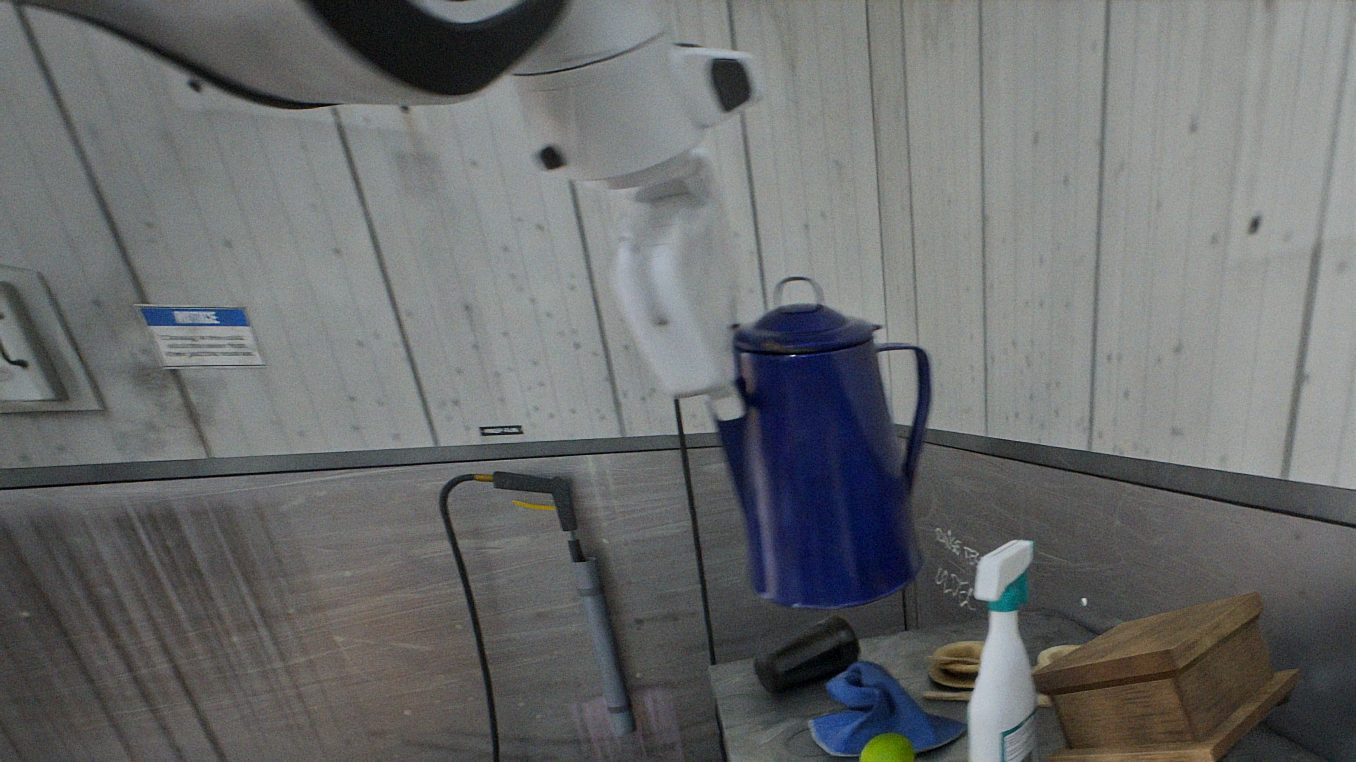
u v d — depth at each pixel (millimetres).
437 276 1521
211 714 1608
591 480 1776
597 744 2004
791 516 514
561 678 1904
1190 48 814
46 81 1218
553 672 1890
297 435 1511
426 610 1719
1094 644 773
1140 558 1073
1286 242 742
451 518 1678
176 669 1554
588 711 1963
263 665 1619
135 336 1363
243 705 1628
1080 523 1213
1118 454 1078
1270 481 815
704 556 1956
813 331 470
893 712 904
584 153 353
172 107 1287
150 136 1288
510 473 1607
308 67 270
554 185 1553
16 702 1464
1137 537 1071
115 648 1501
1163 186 892
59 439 1366
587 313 1656
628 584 1896
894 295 1861
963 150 1367
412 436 1594
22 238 1264
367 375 1526
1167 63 851
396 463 1597
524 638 1832
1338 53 656
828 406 480
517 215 1543
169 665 1548
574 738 1971
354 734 1742
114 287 1330
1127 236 972
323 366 1492
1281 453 796
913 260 1698
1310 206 710
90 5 264
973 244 1397
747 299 1788
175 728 1589
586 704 1954
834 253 1838
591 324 1667
